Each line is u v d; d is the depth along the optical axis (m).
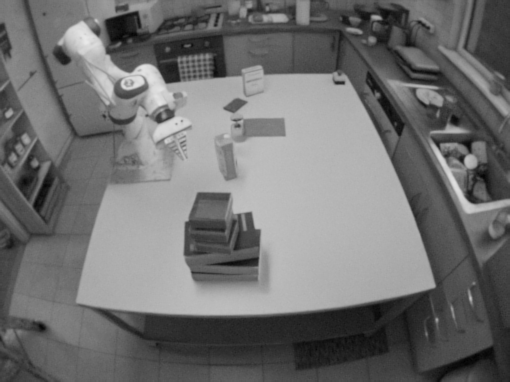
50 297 1.642
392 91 1.481
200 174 1.252
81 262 1.854
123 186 1.229
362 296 0.864
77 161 2.591
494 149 1.153
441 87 1.540
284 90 1.663
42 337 1.420
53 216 2.077
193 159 1.315
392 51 1.654
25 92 1.939
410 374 1.249
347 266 0.941
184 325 1.367
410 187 1.419
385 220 1.051
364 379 1.286
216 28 2.211
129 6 2.314
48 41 1.922
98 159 2.584
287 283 0.918
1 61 1.306
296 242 1.017
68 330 1.491
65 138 2.702
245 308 0.867
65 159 2.630
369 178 1.193
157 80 0.833
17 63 1.748
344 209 1.098
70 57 0.846
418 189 1.330
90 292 0.895
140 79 0.793
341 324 1.331
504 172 1.044
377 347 1.403
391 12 1.894
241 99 1.597
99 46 0.777
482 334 0.709
